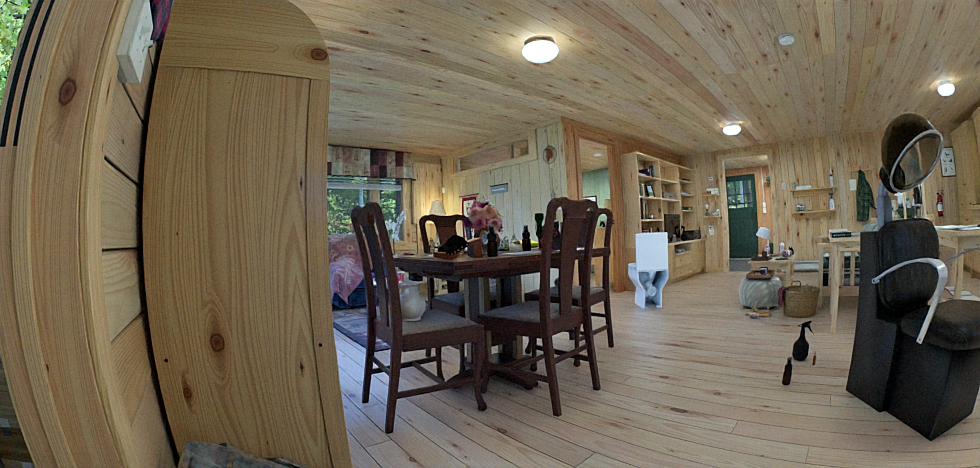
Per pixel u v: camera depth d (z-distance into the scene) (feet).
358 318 12.842
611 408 5.320
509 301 7.549
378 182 18.464
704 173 20.097
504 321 6.062
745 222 25.139
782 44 6.359
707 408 4.673
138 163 2.110
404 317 5.786
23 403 0.675
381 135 15.690
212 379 2.350
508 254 6.063
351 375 7.307
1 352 0.644
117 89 1.387
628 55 8.489
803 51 6.561
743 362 6.085
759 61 7.703
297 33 2.861
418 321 5.773
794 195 15.580
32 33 0.726
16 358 0.699
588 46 8.162
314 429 2.824
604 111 13.175
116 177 1.565
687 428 4.251
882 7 3.578
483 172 17.735
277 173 2.796
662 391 5.622
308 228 2.927
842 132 12.639
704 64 8.484
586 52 8.488
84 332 0.975
